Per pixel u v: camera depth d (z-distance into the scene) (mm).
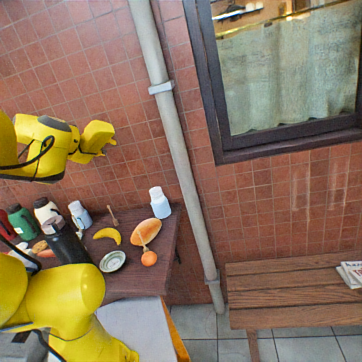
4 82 891
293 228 1078
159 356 618
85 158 833
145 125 914
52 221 712
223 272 1284
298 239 1107
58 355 460
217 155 956
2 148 394
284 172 942
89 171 1054
